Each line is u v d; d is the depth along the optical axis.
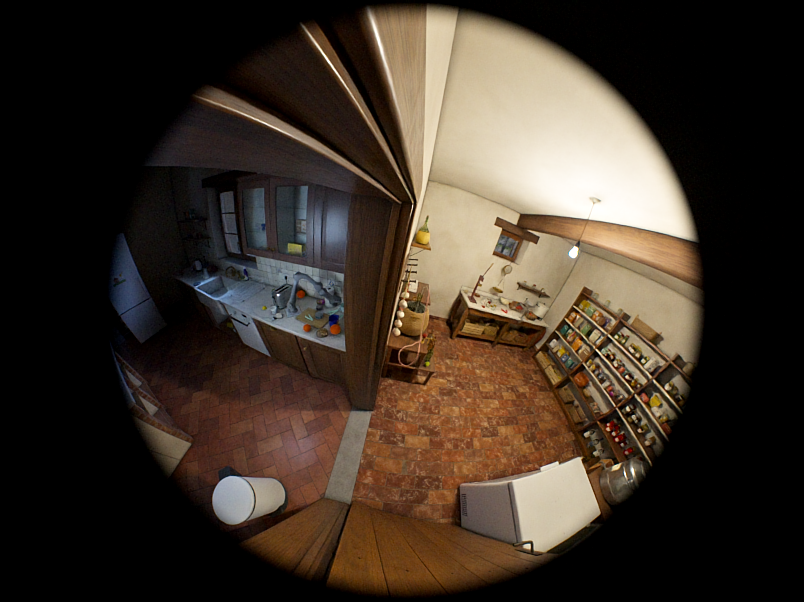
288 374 1.626
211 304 1.237
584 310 2.023
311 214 0.956
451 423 1.585
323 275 1.583
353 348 0.978
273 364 1.654
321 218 0.972
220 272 1.628
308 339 1.250
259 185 0.818
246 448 0.754
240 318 1.321
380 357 0.995
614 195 0.427
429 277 3.022
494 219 2.319
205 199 1.074
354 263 0.676
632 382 0.813
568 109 0.197
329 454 1.043
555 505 0.322
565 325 2.368
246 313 1.213
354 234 0.608
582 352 1.759
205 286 1.326
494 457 1.208
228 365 1.334
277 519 0.390
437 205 2.332
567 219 1.218
